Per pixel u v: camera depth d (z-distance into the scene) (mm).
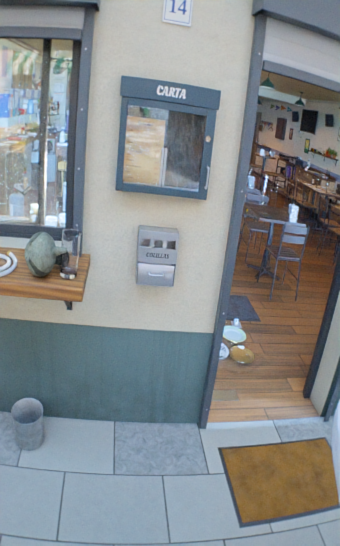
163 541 1670
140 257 1922
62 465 1983
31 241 1577
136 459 2115
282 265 5416
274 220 4399
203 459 2178
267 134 12936
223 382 2874
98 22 1588
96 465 2029
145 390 2304
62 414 2298
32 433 1983
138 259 1924
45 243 1576
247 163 1849
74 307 2063
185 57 1693
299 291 4651
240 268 5065
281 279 4924
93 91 1697
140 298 2093
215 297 2149
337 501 1923
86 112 1674
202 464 2142
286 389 2871
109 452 2130
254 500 1926
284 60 1700
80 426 2273
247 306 4066
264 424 2499
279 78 7068
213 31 1663
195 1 1604
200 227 1996
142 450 2183
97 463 2043
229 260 2018
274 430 2453
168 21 1618
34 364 2150
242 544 1687
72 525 1667
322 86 1734
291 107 10944
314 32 1662
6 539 1513
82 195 1805
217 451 2246
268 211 4754
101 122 1753
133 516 1775
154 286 2079
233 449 2260
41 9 1495
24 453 1997
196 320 2184
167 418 2404
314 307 4288
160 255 1931
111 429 2296
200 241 2023
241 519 1815
